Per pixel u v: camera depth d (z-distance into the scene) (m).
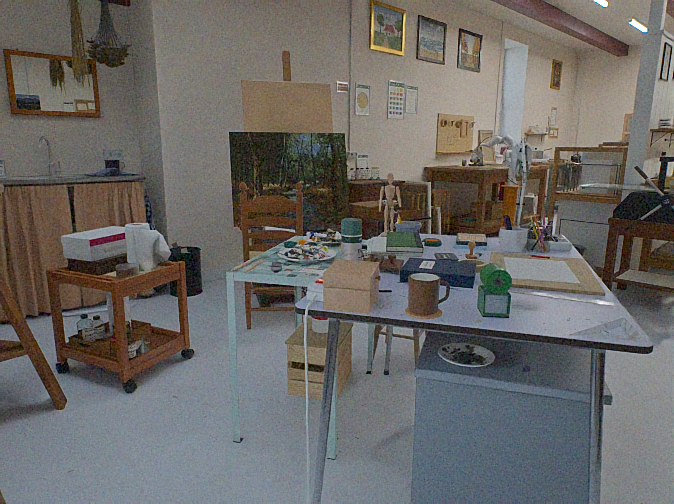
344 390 2.342
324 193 3.866
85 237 2.375
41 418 2.084
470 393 1.347
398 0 5.334
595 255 4.397
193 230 3.981
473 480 1.397
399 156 5.774
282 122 3.817
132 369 2.308
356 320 1.240
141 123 3.861
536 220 1.976
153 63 3.582
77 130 3.599
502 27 6.995
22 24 3.260
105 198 3.377
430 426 1.403
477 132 6.978
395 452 1.875
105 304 3.547
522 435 1.328
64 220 3.247
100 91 3.670
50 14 3.365
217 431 2.001
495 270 1.197
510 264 1.706
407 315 1.230
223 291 3.880
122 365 2.253
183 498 1.623
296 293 2.552
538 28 7.398
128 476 1.728
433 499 1.448
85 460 1.812
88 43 3.562
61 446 1.894
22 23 3.259
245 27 4.034
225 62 3.953
